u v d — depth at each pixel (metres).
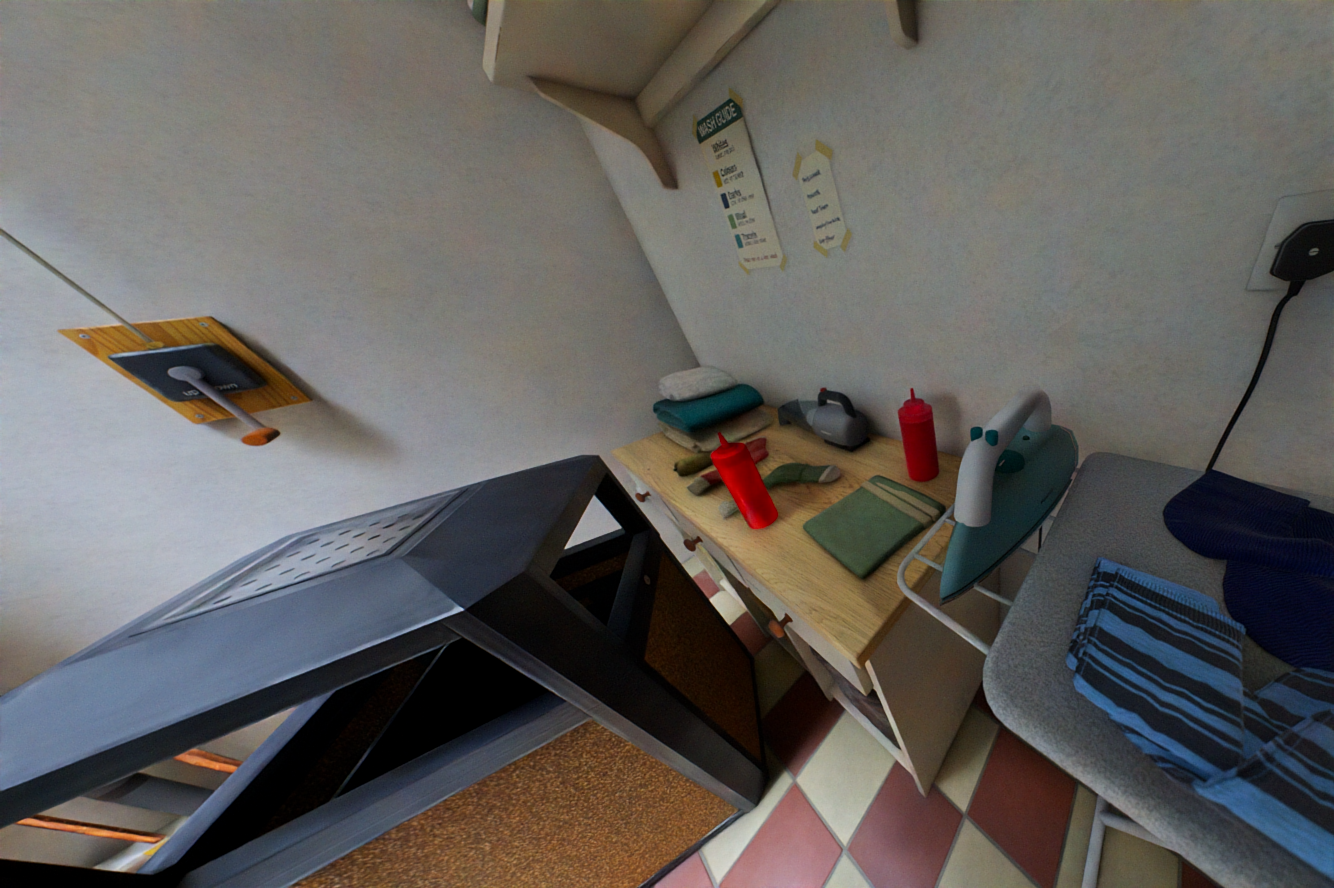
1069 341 0.503
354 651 0.331
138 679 0.307
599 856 0.613
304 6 0.700
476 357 0.974
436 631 0.358
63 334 0.598
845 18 0.468
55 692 0.297
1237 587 0.268
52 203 0.580
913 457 0.653
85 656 0.318
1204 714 0.174
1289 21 0.277
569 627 0.452
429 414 0.932
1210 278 0.380
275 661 0.322
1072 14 0.344
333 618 0.350
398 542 0.425
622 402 1.267
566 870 0.585
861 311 0.727
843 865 0.717
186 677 0.310
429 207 0.862
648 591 0.660
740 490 0.561
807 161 0.615
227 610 0.352
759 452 0.836
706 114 0.710
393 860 0.430
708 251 0.967
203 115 0.651
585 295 1.124
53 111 0.568
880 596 0.459
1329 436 0.386
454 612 0.361
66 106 0.573
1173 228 0.378
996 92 0.411
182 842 0.375
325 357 0.799
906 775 0.832
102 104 0.591
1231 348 0.399
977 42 0.398
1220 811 0.153
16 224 0.565
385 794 0.393
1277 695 0.197
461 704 0.633
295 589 0.369
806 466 0.762
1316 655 0.221
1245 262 0.358
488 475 1.042
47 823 0.654
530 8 0.520
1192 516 0.338
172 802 0.737
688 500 0.725
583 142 1.047
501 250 0.967
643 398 1.316
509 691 0.725
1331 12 0.265
